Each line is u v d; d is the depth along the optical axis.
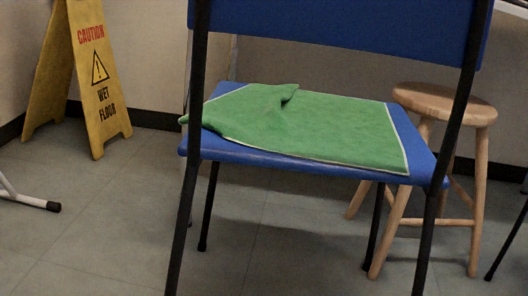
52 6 1.850
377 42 0.563
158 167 1.651
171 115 1.952
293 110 0.878
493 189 1.761
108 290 1.023
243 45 1.813
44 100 1.740
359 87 1.809
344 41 0.567
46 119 1.820
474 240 1.165
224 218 1.386
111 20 1.843
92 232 1.231
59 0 1.520
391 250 1.303
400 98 1.127
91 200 1.387
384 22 0.549
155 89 1.925
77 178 1.504
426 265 0.686
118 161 1.659
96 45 1.672
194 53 0.585
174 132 1.973
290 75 1.830
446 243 1.356
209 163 1.728
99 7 1.692
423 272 0.687
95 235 1.220
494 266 1.147
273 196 1.544
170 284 0.716
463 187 1.753
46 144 1.722
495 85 1.719
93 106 1.643
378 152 0.727
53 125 1.907
